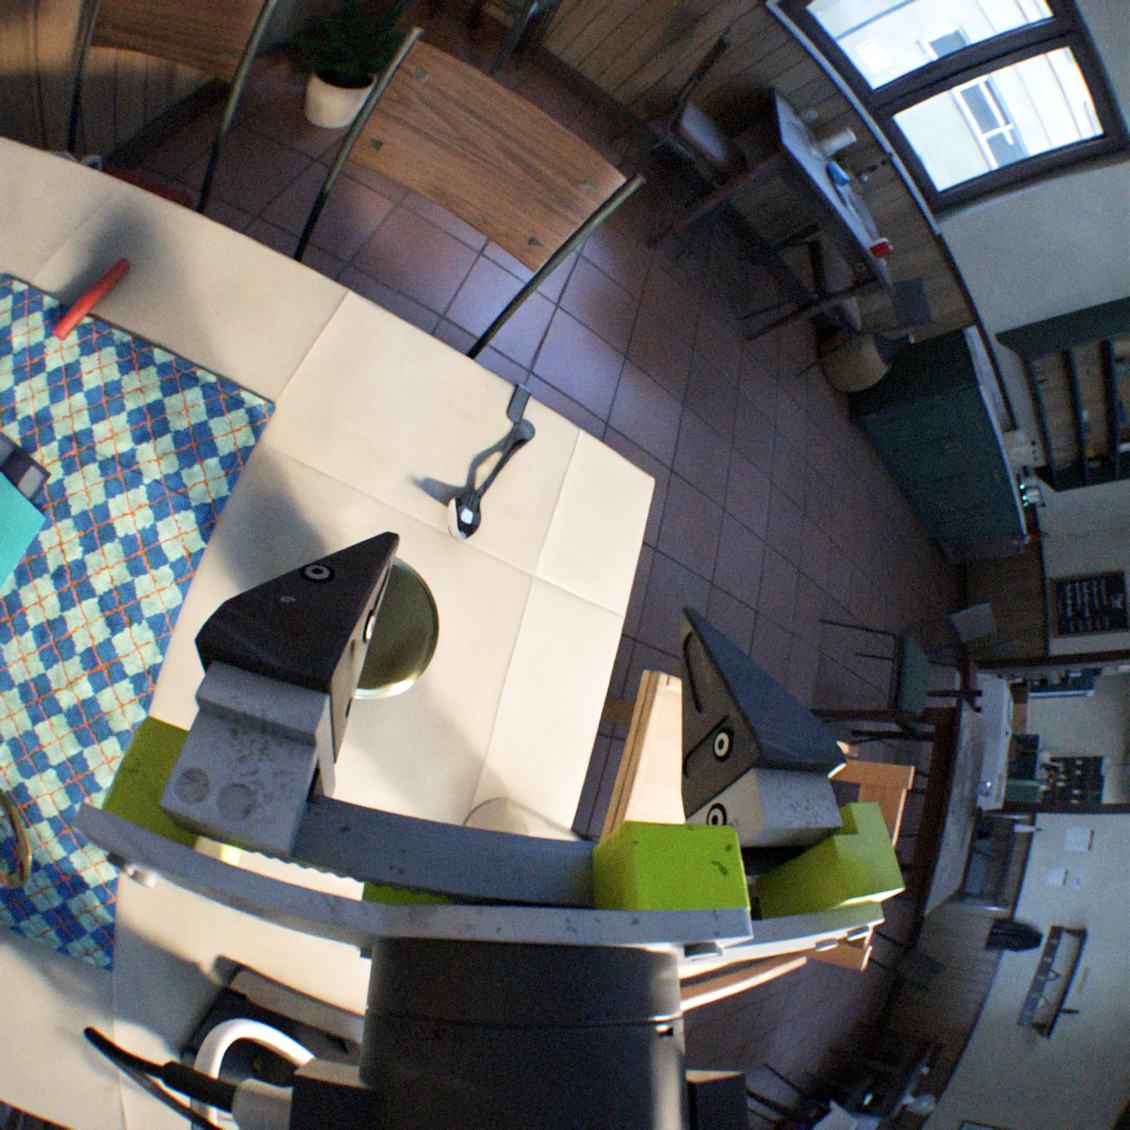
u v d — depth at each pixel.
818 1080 2.246
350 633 0.088
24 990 0.118
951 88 1.091
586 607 0.458
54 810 0.184
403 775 0.341
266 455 0.309
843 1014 2.401
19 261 0.178
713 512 1.798
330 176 0.489
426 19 1.281
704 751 0.116
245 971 0.233
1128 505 2.662
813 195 1.348
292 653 0.076
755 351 2.184
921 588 3.408
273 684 0.075
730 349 2.047
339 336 0.347
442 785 0.358
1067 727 6.536
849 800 2.329
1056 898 2.297
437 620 0.228
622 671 1.458
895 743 2.813
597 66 1.575
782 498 2.123
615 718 0.778
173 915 0.220
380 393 0.364
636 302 1.712
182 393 0.271
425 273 1.217
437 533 0.382
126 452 0.246
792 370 2.402
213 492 0.282
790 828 0.086
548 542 0.442
